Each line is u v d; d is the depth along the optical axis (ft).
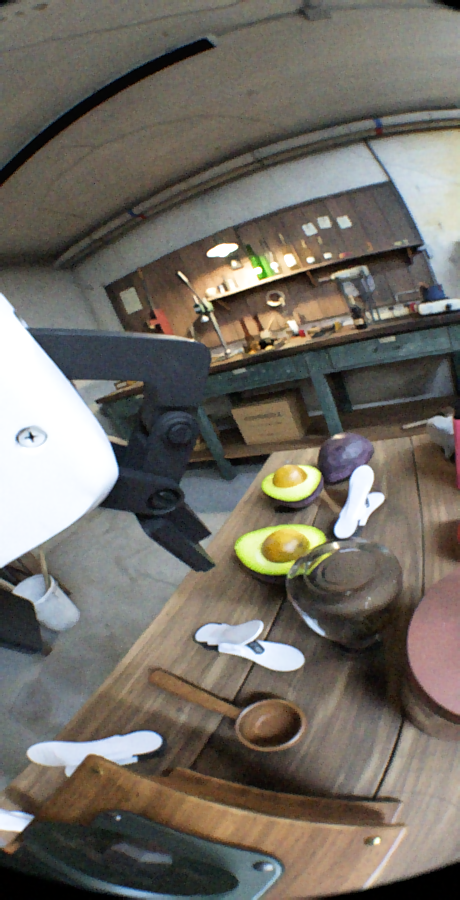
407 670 0.311
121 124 2.618
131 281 7.264
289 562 0.828
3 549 0.178
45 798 0.220
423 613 0.366
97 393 8.197
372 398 6.797
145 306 7.523
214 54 1.287
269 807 0.187
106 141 2.974
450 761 0.208
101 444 0.194
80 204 4.885
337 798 0.211
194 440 0.288
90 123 2.368
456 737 0.231
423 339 4.122
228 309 6.741
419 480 1.120
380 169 4.016
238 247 5.952
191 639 0.759
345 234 5.045
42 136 2.171
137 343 0.228
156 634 0.805
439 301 3.925
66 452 0.174
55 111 1.828
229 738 0.425
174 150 3.820
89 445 0.185
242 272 6.245
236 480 6.912
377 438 5.304
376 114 2.915
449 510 0.904
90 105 1.830
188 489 7.214
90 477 0.188
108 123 2.499
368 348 4.538
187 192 5.330
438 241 4.486
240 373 5.596
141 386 6.429
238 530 1.223
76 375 0.219
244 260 6.078
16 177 3.047
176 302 7.176
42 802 0.203
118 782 0.184
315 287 5.886
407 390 6.379
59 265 7.157
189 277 6.715
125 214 5.703
